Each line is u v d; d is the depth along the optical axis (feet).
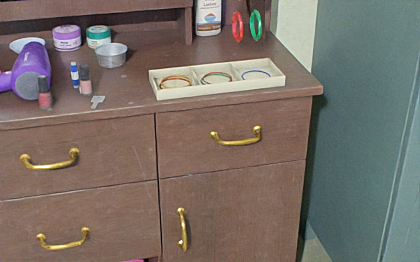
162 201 4.077
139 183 3.951
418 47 3.613
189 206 4.159
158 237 4.233
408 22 3.690
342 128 4.864
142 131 3.752
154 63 4.189
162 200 4.072
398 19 3.803
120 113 3.592
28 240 3.961
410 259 4.479
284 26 5.183
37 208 3.848
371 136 4.372
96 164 3.791
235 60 4.243
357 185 4.707
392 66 3.951
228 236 4.399
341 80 4.774
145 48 4.445
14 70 3.554
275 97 3.816
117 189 3.931
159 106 3.636
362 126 4.499
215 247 4.423
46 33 4.588
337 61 4.806
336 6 4.698
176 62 4.207
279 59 4.264
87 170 3.797
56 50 4.407
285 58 4.281
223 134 3.920
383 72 4.081
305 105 3.968
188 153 3.927
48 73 3.601
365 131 4.459
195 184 4.073
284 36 5.233
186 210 4.171
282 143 4.082
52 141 3.627
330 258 5.458
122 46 4.204
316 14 5.114
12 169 3.655
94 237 4.088
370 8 4.153
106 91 3.781
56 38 4.350
